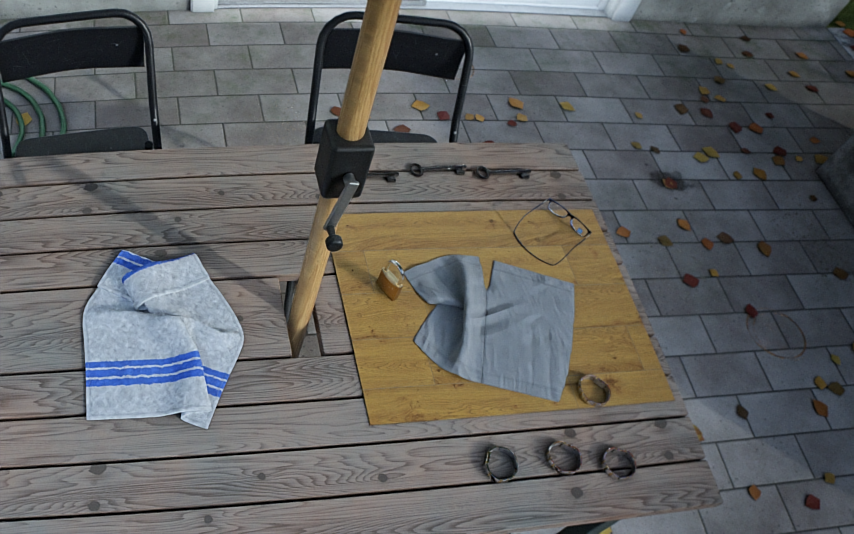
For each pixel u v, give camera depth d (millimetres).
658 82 2872
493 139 2640
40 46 1749
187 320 1293
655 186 2565
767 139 2735
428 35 1766
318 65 1802
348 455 1219
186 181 1500
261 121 2635
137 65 1840
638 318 1369
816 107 2857
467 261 1413
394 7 781
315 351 2172
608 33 3022
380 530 1158
